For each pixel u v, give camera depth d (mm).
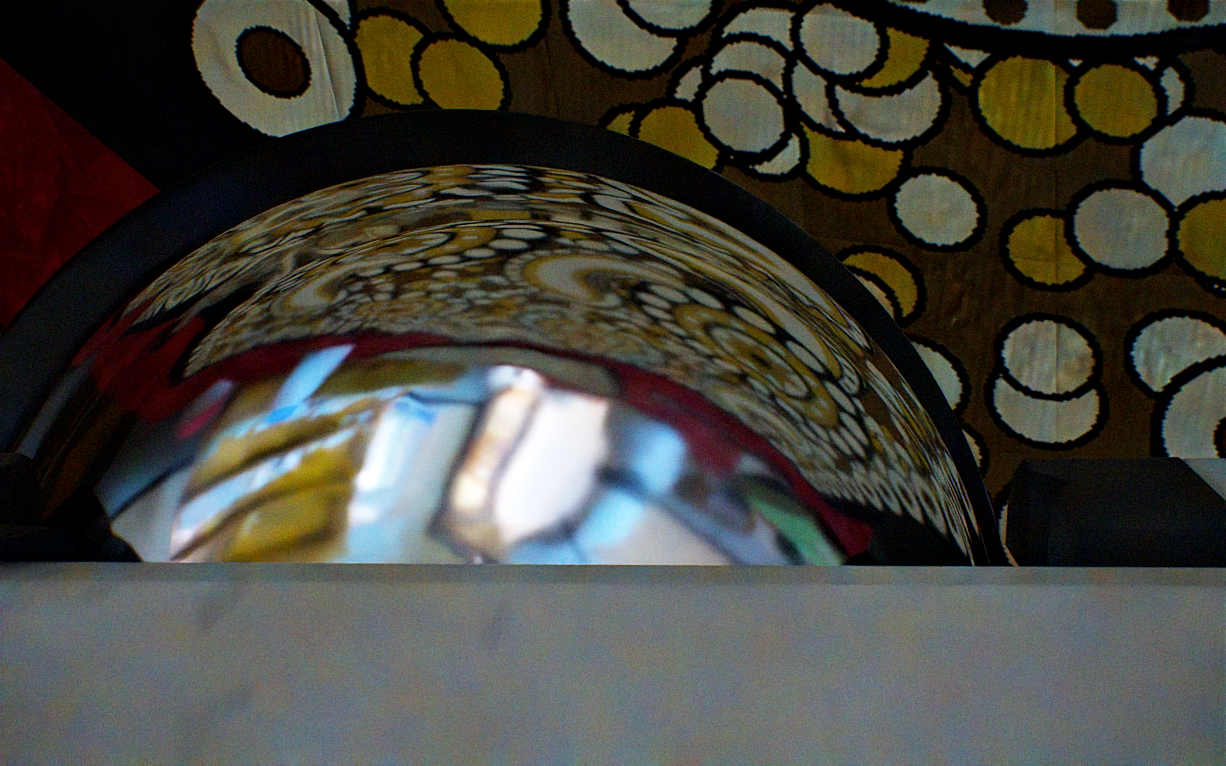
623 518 120
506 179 145
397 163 160
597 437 121
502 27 203
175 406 124
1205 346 199
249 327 125
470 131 162
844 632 71
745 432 124
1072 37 184
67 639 70
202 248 142
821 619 72
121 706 64
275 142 161
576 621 72
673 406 123
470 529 118
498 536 118
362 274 126
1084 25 183
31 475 128
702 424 123
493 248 127
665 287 128
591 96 204
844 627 72
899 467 129
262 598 73
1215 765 62
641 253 130
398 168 160
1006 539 132
